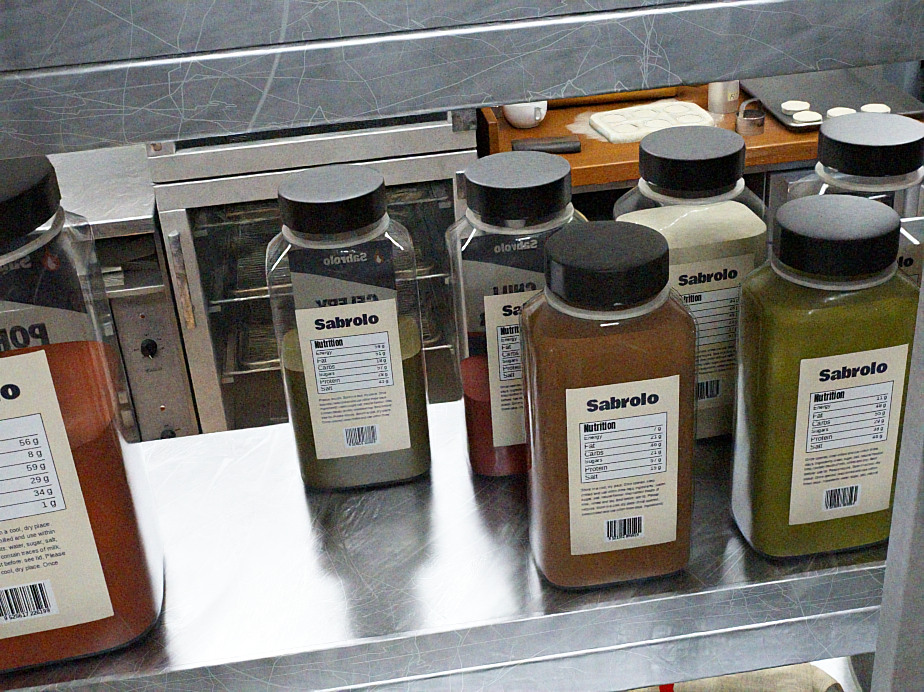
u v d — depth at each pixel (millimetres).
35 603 653
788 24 513
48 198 603
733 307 782
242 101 496
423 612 697
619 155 2671
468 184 733
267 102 497
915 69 3215
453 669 654
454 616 692
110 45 478
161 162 2435
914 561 459
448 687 660
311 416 776
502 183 720
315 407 773
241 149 2446
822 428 671
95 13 472
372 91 501
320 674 643
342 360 759
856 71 3058
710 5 505
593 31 503
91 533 643
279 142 2454
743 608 663
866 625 683
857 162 744
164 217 2489
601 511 676
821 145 766
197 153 2437
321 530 771
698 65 516
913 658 483
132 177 2751
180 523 787
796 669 1029
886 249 631
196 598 721
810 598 667
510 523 765
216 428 2736
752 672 1030
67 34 474
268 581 730
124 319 2722
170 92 490
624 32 505
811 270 636
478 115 2756
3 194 584
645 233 647
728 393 813
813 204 666
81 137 493
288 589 723
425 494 798
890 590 477
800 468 682
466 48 499
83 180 2755
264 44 487
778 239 652
